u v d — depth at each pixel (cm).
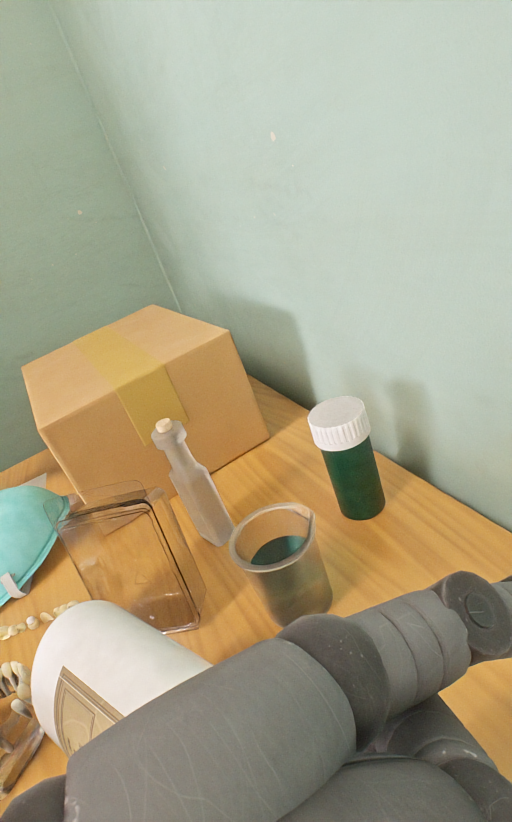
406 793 6.3
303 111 30.2
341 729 6.9
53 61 68.5
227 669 7.3
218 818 5.4
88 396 40.2
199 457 45.2
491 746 20.9
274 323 51.7
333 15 24.5
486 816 6.6
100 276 80.1
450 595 9.6
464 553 29.6
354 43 24.2
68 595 38.5
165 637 20.8
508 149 19.9
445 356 29.7
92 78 66.3
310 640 8.0
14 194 71.5
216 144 43.0
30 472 60.5
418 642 8.6
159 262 83.3
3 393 79.5
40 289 77.0
